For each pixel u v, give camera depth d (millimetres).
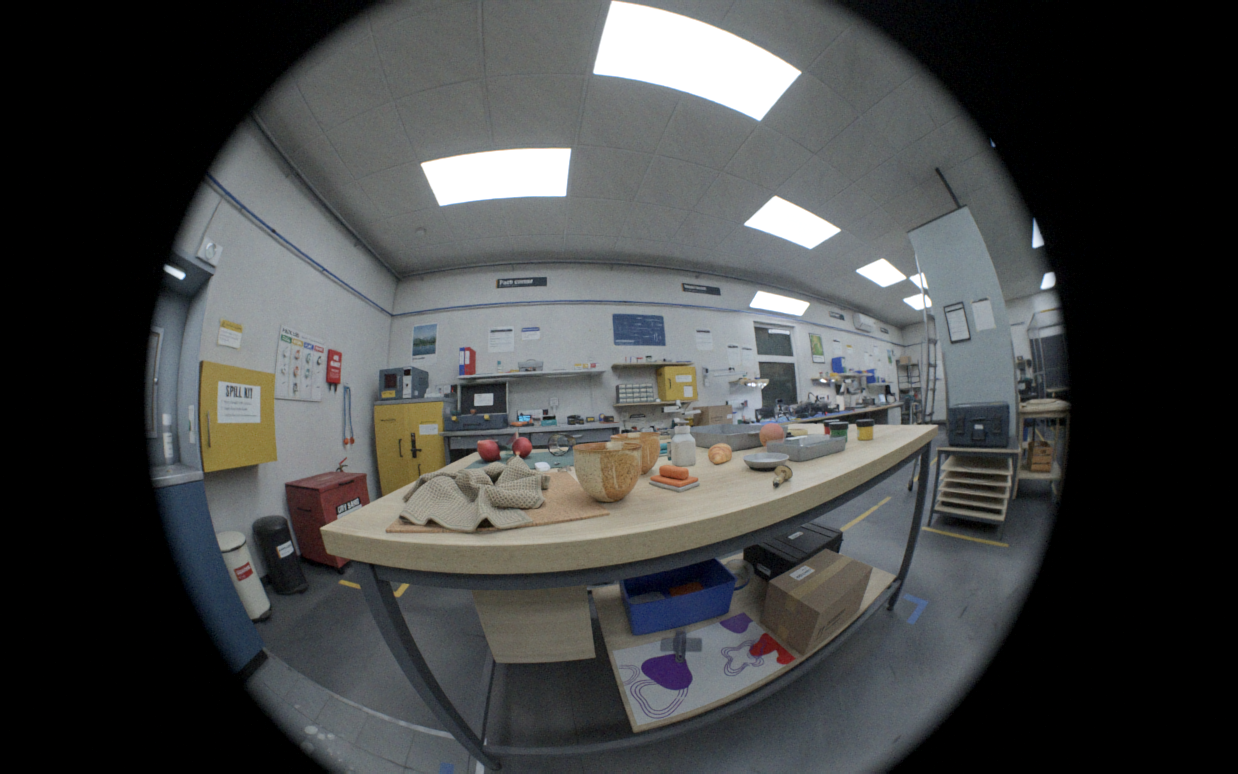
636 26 448
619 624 822
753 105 900
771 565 912
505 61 616
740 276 3574
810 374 3779
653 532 308
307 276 1140
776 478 401
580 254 3013
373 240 1866
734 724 388
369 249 1829
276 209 558
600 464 391
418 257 2442
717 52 554
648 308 3255
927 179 676
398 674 503
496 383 2735
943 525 820
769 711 392
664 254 3075
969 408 702
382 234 1839
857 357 4151
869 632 513
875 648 415
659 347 3258
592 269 3142
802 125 929
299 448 1176
